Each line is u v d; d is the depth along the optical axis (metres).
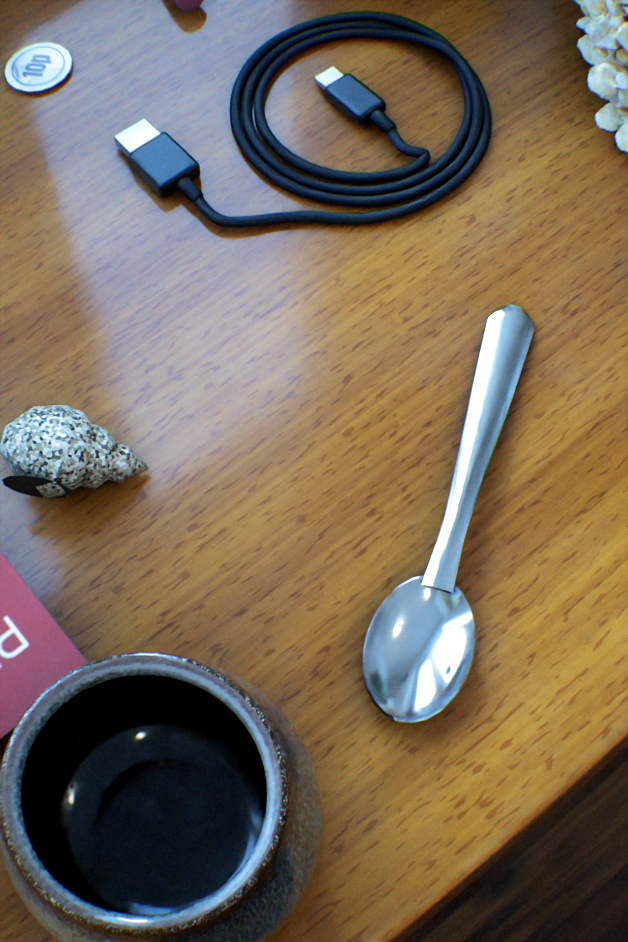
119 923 0.263
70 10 0.447
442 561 0.347
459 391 0.379
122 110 0.425
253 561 0.357
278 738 0.282
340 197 0.404
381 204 0.404
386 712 0.331
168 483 0.367
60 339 0.387
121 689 0.320
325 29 0.436
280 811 0.273
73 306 0.392
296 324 0.388
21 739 0.280
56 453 0.344
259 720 0.282
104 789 0.324
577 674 0.343
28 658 0.332
